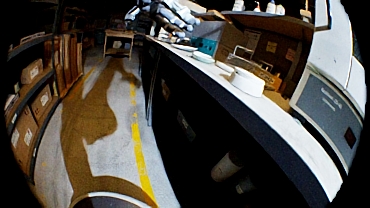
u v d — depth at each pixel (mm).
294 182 67
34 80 362
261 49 790
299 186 56
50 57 784
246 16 655
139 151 892
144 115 1339
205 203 597
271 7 475
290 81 556
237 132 1245
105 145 796
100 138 830
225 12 782
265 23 590
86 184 417
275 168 705
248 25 832
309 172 52
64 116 779
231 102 197
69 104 949
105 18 4206
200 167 736
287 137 108
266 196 394
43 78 482
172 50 499
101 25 4284
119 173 639
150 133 1125
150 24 5675
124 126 1079
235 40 552
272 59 706
